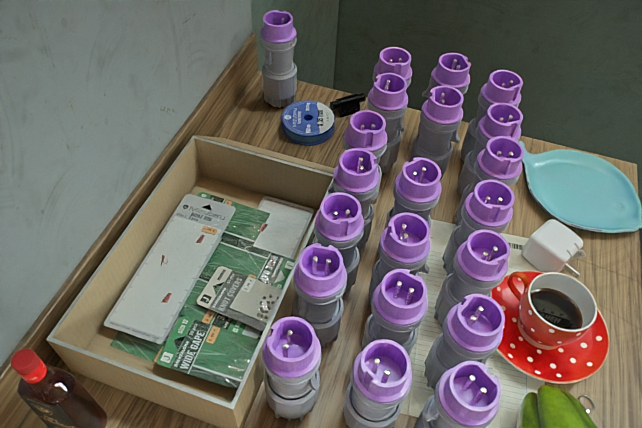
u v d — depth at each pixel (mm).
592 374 647
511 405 642
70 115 563
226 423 593
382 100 752
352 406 566
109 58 598
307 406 586
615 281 756
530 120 1614
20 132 503
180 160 764
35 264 576
